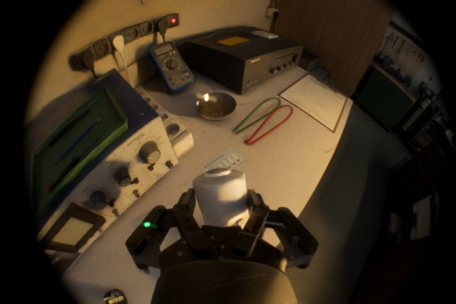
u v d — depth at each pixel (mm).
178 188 312
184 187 314
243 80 427
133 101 230
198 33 549
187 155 355
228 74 453
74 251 148
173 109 432
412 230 599
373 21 392
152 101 386
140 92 408
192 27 504
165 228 127
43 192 112
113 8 222
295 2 605
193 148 366
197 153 360
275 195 322
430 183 575
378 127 1842
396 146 1684
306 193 329
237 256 85
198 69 531
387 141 1700
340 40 613
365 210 1114
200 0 417
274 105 475
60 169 140
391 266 545
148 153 213
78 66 238
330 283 783
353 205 1140
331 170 1320
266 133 402
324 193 1192
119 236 236
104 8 200
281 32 832
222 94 443
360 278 769
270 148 385
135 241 81
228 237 103
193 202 167
